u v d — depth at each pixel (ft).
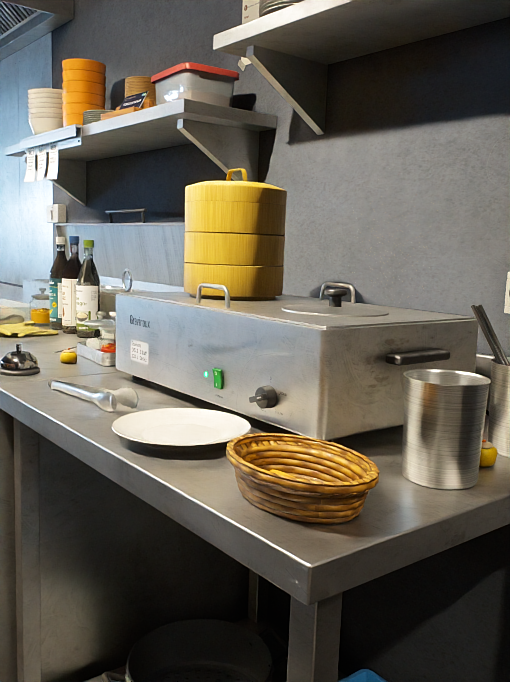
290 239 5.432
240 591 5.832
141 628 5.239
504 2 3.619
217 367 3.623
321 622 2.158
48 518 4.635
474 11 3.770
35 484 4.325
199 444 2.918
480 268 4.093
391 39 4.325
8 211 10.581
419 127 4.381
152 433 3.218
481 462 2.940
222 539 2.337
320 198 5.135
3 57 10.245
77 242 6.570
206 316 3.676
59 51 8.721
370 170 4.729
